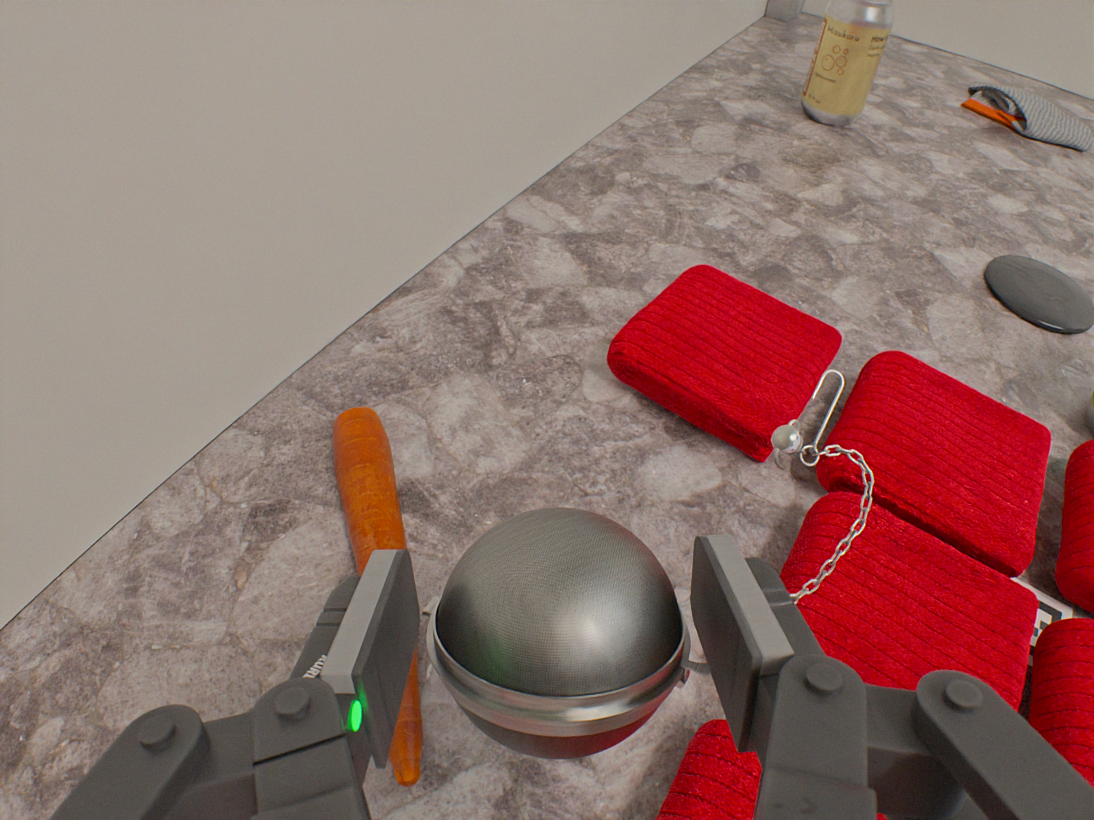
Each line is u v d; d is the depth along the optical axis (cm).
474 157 39.9
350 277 34.7
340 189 31.1
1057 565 25.2
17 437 21.3
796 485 29.5
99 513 26.1
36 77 16.9
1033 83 71.6
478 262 41.0
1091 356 36.2
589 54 46.4
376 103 30.5
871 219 45.9
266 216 27.8
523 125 43.1
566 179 48.6
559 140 48.5
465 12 32.8
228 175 25.1
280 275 30.1
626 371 32.3
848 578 22.4
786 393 29.3
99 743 20.7
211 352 28.4
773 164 51.3
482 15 34.1
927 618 21.6
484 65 36.4
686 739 21.8
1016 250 44.1
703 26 64.2
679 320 31.7
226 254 26.8
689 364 30.0
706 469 30.1
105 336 23.2
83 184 19.9
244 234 27.2
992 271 41.1
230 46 22.4
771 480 29.7
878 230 44.9
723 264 41.4
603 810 20.2
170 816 7.1
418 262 39.7
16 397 20.7
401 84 31.3
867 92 54.5
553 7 39.6
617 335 32.3
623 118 56.6
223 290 27.5
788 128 56.4
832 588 22.0
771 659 8.6
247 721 8.2
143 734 7.1
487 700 10.2
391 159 33.3
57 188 19.1
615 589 10.6
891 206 47.4
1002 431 28.0
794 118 58.0
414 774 19.8
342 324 35.9
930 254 43.1
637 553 11.6
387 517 25.7
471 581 11.1
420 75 32.2
